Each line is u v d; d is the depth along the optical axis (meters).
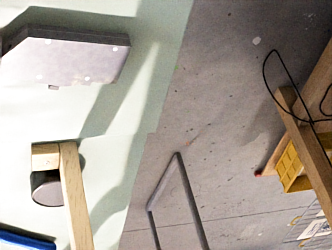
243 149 2.478
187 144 2.327
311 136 2.007
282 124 2.387
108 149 0.754
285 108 2.096
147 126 0.655
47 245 0.919
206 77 1.990
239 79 2.048
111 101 0.600
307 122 1.994
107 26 0.509
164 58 0.565
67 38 0.487
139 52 0.548
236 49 1.904
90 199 0.855
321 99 1.919
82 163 0.766
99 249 1.017
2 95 0.548
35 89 0.554
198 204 2.823
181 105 2.092
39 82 0.519
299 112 2.024
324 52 1.831
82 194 0.669
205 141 2.343
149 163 2.376
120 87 0.585
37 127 0.605
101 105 0.602
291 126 2.061
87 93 0.579
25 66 0.497
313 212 3.325
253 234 3.364
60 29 0.491
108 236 0.980
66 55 0.499
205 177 2.604
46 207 0.842
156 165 2.404
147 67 0.569
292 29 1.888
